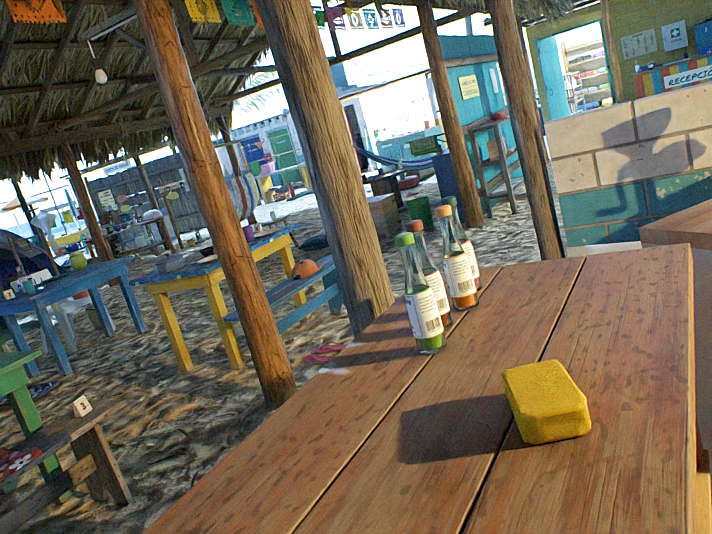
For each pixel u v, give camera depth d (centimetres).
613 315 85.6
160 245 1240.1
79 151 968.9
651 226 139.4
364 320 143.6
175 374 433.3
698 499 101.4
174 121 288.4
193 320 577.2
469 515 54.1
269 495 65.3
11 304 507.6
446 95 589.2
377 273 142.7
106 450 265.2
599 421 61.6
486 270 124.2
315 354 392.6
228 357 403.9
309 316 476.5
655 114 269.8
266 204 1638.5
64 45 749.1
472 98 673.2
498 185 717.4
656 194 280.5
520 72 294.5
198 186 295.7
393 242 670.9
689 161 270.1
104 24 298.3
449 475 59.8
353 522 56.9
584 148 288.7
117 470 268.0
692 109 262.5
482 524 51.7
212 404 357.7
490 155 637.7
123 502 271.7
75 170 895.1
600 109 284.9
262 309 311.7
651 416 59.9
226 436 310.0
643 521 47.0
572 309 91.8
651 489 50.1
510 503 53.3
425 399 76.8
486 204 648.5
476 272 111.5
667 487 49.8
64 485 258.1
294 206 1377.4
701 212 139.1
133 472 299.6
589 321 85.8
